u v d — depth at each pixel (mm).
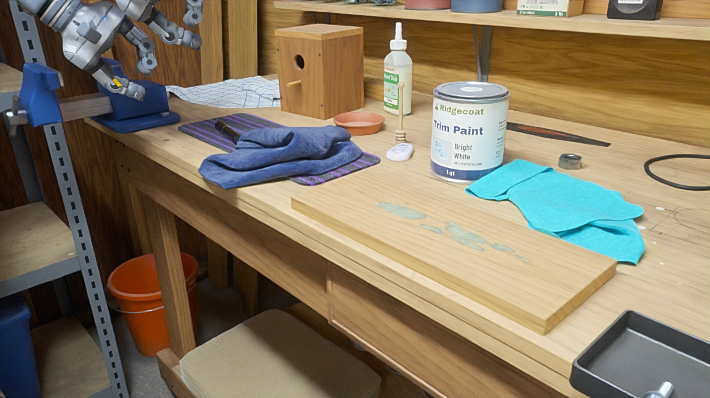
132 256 2048
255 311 1941
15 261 1326
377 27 1355
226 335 1456
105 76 817
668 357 423
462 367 551
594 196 694
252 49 1623
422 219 618
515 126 1013
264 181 776
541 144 918
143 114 1071
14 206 1723
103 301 1426
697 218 651
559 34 1016
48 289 1871
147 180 1151
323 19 1493
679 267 549
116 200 1942
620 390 367
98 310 1424
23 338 1362
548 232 579
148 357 1770
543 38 1042
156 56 1890
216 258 2090
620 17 859
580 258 533
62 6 757
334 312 706
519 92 1113
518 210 678
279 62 1111
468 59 1182
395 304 604
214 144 935
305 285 779
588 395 387
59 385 1523
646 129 951
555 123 1034
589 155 863
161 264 1369
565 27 884
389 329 626
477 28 1143
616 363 417
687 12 847
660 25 783
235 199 780
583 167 814
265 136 842
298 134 762
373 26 1365
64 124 1752
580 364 399
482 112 715
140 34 815
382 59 1375
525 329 460
